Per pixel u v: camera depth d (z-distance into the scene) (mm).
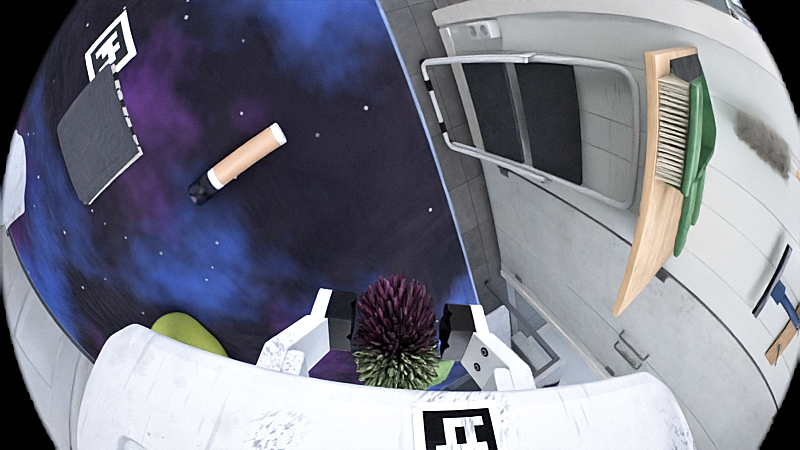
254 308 446
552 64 612
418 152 424
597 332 1120
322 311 100
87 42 104
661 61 202
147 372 51
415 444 55
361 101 354
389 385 97
